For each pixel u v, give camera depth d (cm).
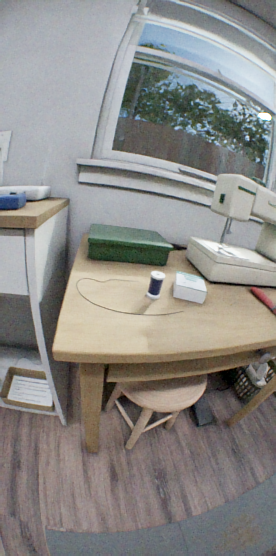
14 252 29.4
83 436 62.4
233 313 34.1
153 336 25.5
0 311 74.4
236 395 90.4
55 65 33.2
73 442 58.5
